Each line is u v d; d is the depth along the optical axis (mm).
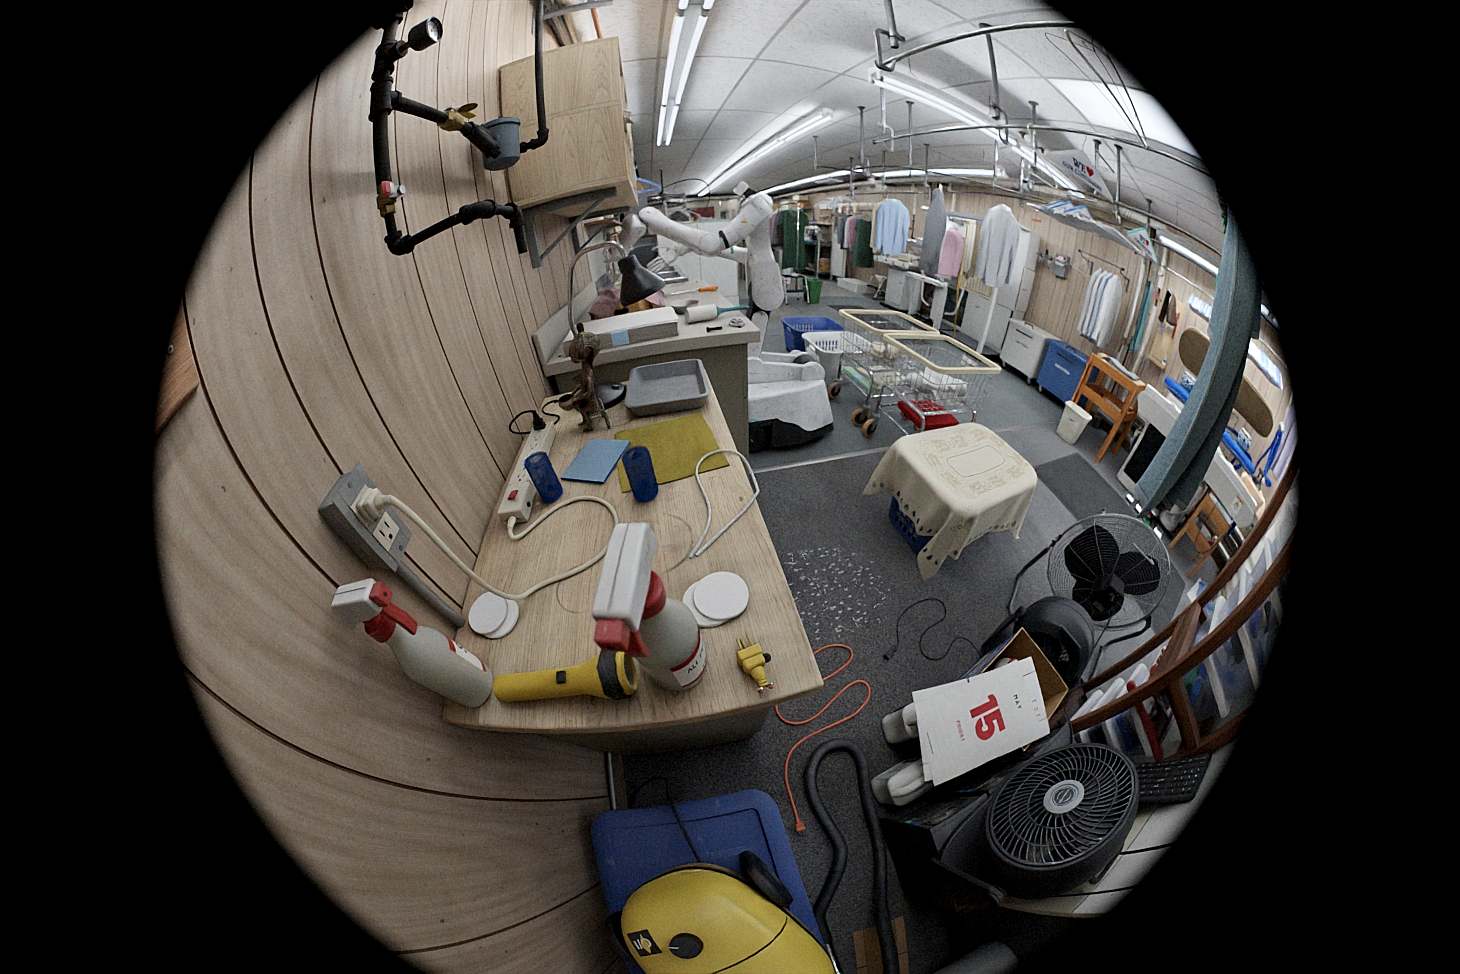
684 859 388
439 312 393
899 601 1182
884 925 258
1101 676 550
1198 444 136
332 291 161
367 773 114
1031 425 2107
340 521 185
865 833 585
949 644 1013
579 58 348
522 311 749
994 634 918
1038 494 1532
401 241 200
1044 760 325
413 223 274
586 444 667
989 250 1796
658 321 921
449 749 251
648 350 923
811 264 7199
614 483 580
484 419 553
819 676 325
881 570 1299
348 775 90
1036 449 1866
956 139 1631
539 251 790
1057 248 1946
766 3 420
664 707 307
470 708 281
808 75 1146
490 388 582
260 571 82
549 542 483
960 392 1476
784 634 366
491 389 586
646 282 635
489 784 285
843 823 624
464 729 298
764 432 1835
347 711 133
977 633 1020
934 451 1271
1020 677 610
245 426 73
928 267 1988
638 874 354
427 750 215
